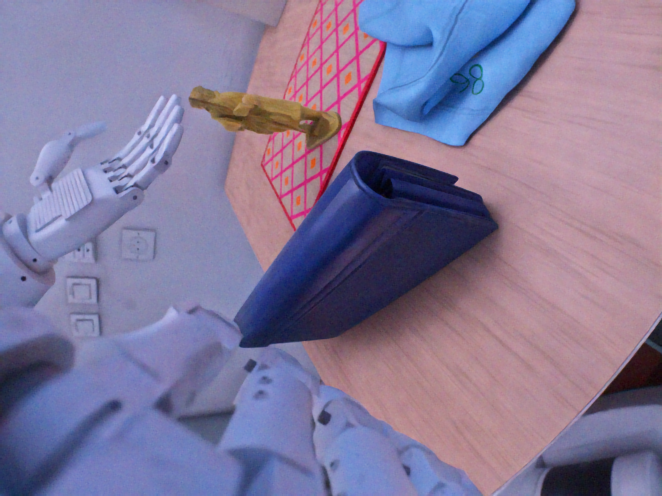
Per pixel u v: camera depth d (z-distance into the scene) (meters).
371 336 0.260
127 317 0.810
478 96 0.169
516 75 0.150
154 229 0.748
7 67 0.443
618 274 0.113
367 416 0.064
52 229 0.198
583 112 0.128
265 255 0.482
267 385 0.051
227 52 0.643
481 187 0.181
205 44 0.614
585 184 0.128
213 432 1.064
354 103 0.298
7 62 0.439
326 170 0.335
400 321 0.233
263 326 0.211
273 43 0.556
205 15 0.584
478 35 0.150
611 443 0.371
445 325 0.197
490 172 0.176
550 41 0.134
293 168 0.409
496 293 0.168
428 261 0.181
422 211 0.127
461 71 0.173
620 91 0.111
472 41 0.152
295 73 0.434
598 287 0.120
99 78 0.544
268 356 0.064
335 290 0.181
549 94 0.143
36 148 0.536
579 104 0.129
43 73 0.483
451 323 0.193
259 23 0.642
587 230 0.127
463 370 0.181
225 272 0.899
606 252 0.118
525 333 0.150
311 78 0.386
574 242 0.132
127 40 0.536
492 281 0.171
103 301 0.756
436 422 0.192
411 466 0.058
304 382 0.066
